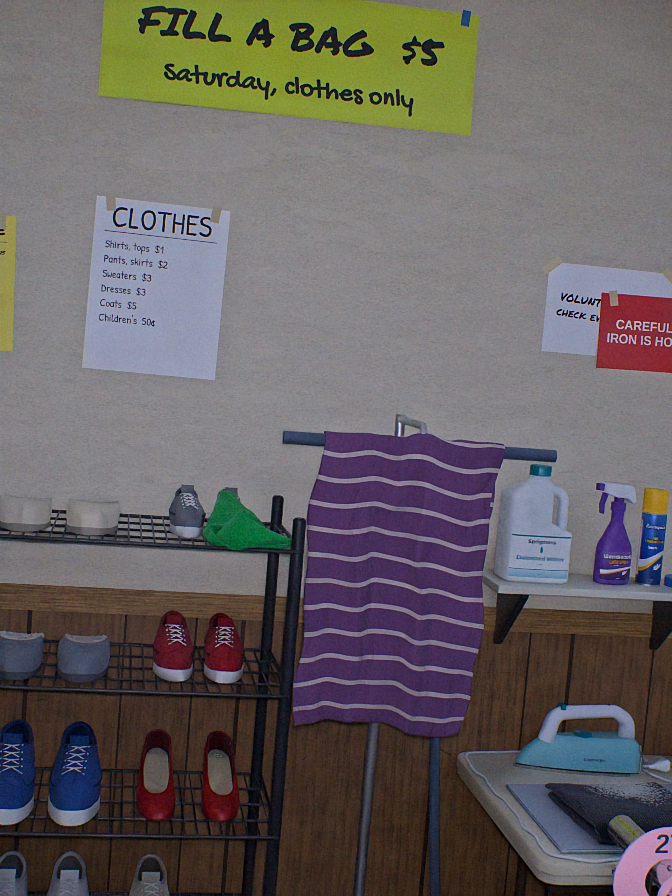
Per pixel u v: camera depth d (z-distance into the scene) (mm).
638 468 2771
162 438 2582
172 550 2607
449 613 2351
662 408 2768
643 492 2779
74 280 2521
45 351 2524
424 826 2760
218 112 2539
